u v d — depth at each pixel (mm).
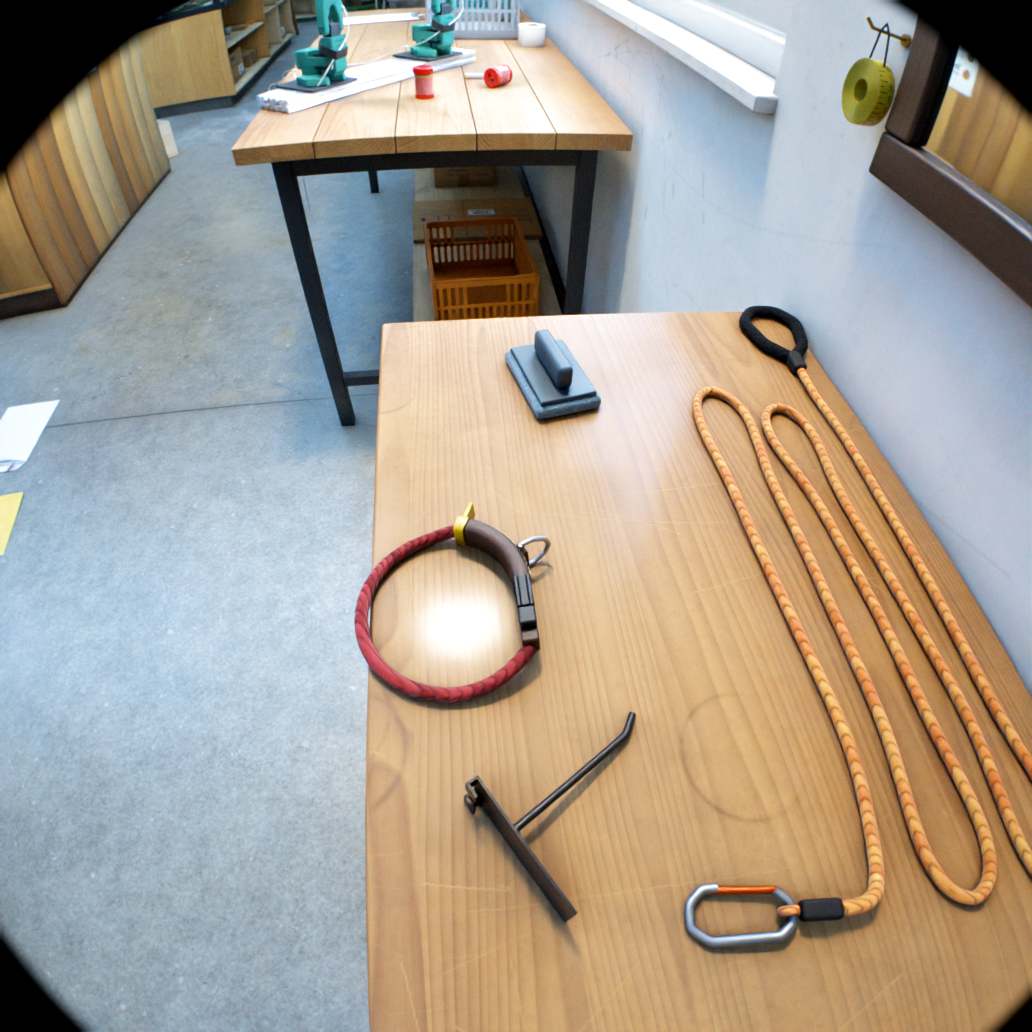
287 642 1271
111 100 2244
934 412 480
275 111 1153
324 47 1094
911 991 282
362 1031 853
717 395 578
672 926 305
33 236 1832
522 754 360
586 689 388
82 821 1010
